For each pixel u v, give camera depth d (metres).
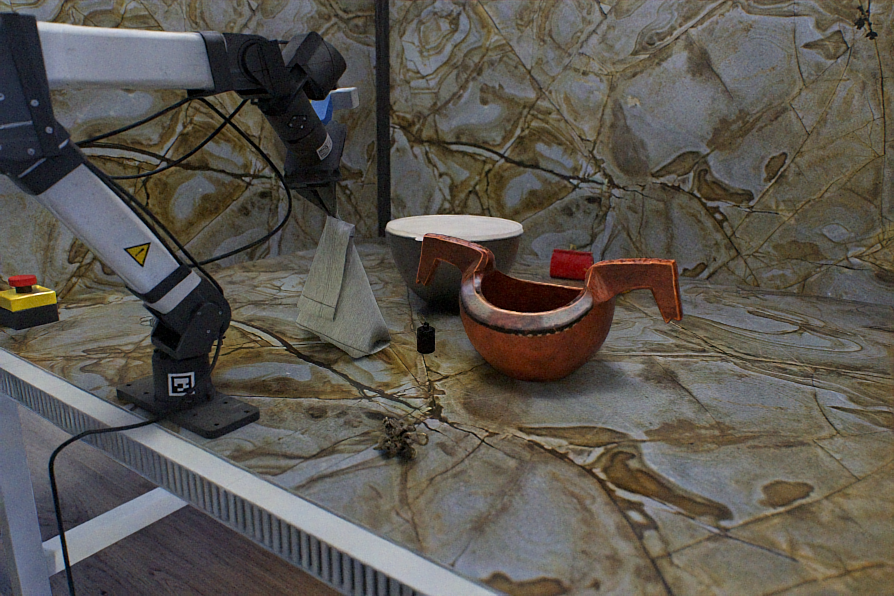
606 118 1.474
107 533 1.277
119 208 0.627
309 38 0.748
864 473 0.614
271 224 1.576
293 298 1.215
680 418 0.728
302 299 0.926
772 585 0.460
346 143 1.750
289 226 1.626
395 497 0.564
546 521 0.533
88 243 0.625
